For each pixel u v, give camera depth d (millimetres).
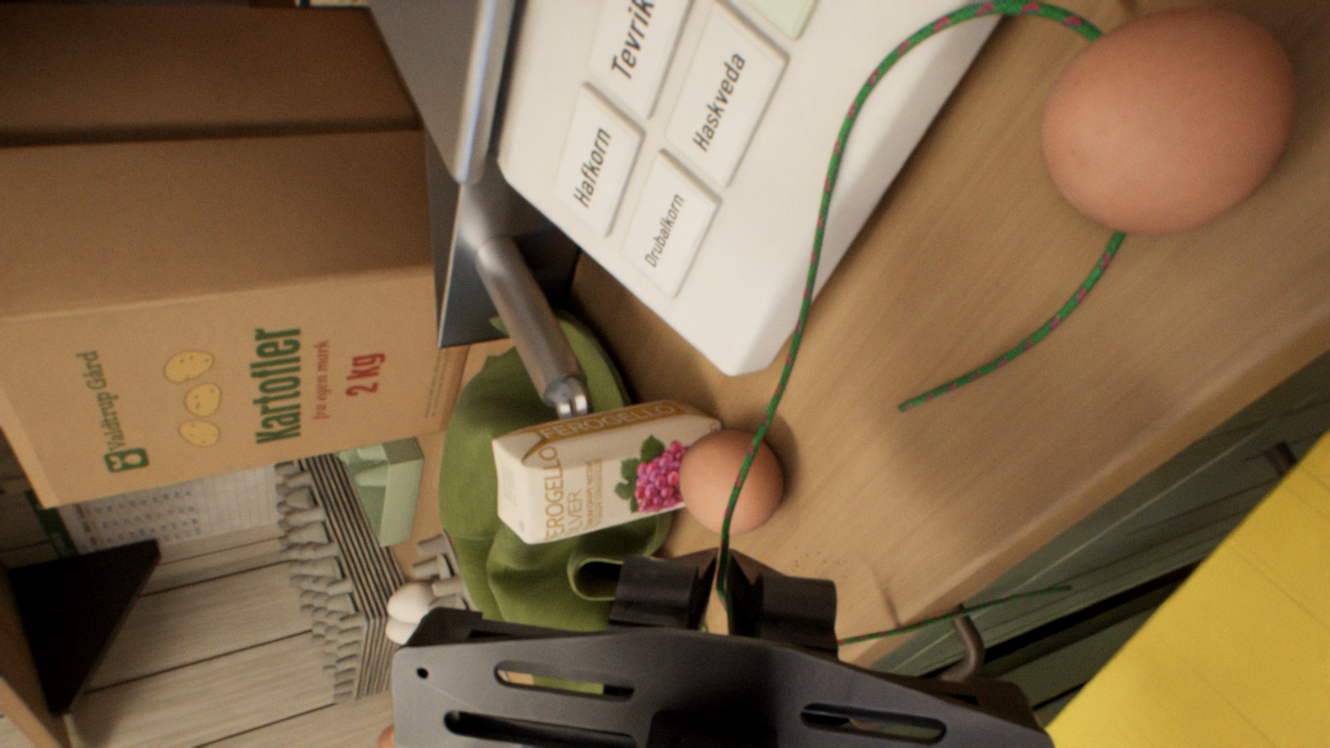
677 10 260
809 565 392
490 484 549
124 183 511
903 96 244
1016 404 280
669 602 233
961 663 484
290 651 1314
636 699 202
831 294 334
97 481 622
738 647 193
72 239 490
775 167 278
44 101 527
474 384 556
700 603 285
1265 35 181
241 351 562
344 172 566
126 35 567
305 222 544
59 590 1129
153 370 545
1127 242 237
